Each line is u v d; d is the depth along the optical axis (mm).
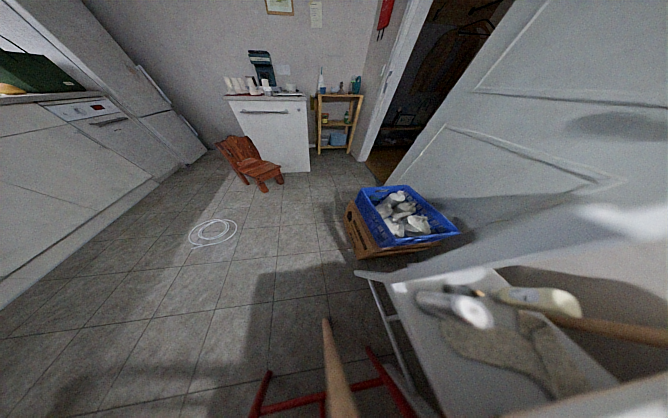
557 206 368
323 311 680
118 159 1104
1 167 672
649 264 326
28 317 642
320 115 1618
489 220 511
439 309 316
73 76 976
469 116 568
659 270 318
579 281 416
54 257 813
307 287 758
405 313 373
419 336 340
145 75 1375
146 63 1306
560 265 445
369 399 494
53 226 790
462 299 285
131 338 597
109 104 1079
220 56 1319
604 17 303
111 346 578
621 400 139
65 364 540
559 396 270
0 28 784
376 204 748
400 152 2255
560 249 125
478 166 542
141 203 1232
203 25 1155
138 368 536
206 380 518
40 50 864
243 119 1105
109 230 1011
